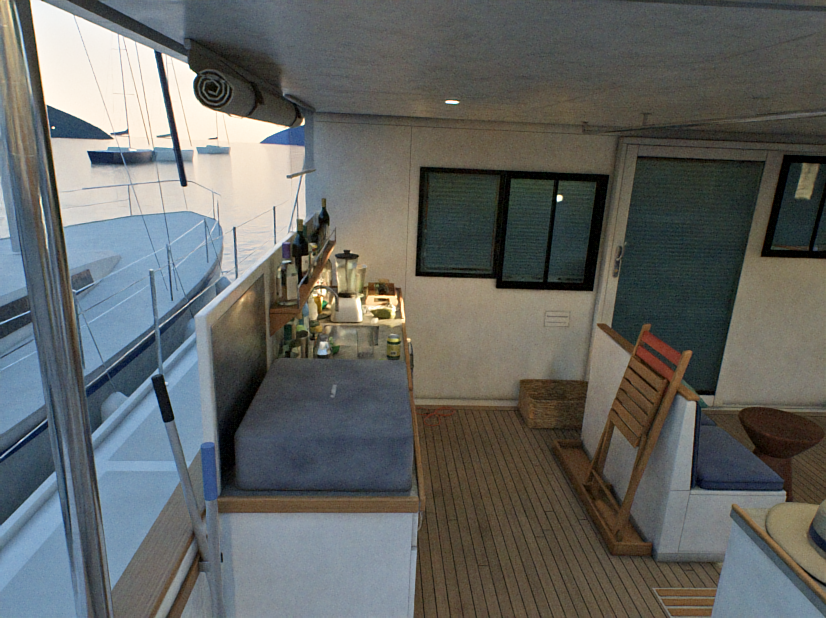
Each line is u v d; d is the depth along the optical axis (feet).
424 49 4.157
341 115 12.532
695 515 8.860
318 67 5.390
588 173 13.204
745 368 14.897
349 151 12.760
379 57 4.620
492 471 11.400
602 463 10.299
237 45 4.392
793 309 14.489
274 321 7.306
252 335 6.310
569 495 10.722
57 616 5.351
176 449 4.573
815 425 10.330
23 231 2.801
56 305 2.934
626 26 3.171
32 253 2.829
